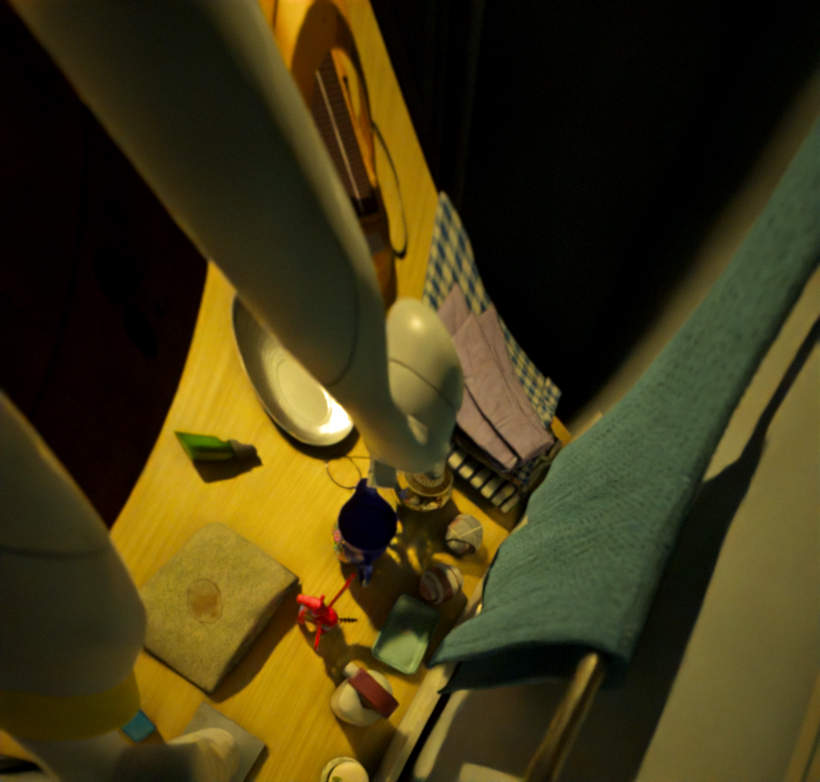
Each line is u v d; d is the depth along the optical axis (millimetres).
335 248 214
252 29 191
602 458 327
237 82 187
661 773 285
